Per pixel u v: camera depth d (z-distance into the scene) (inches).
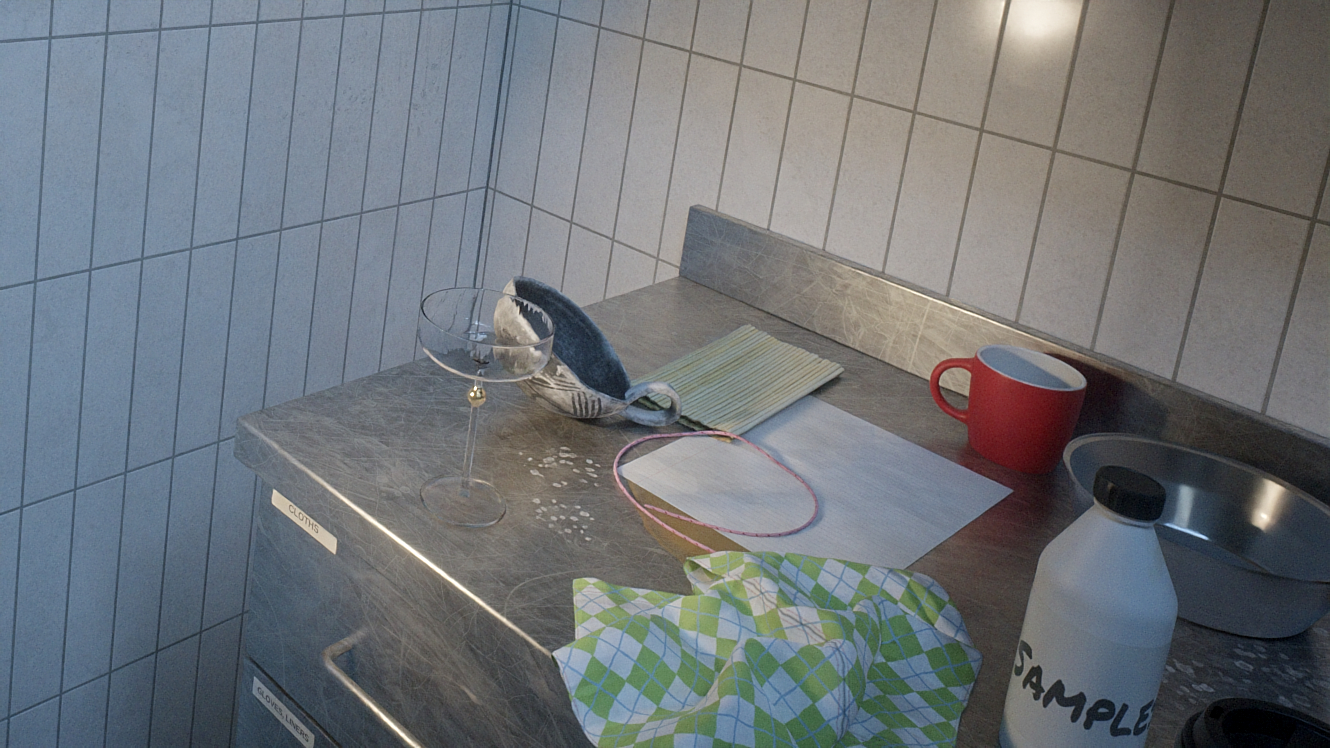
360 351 67.38
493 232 71.04
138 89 54.71
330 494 40.29
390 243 67.10
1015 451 45.13
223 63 57.39
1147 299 46.44
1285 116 43.02
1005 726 31.40
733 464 43.95
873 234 54.24
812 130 56.15
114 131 54.38
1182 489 42.48
